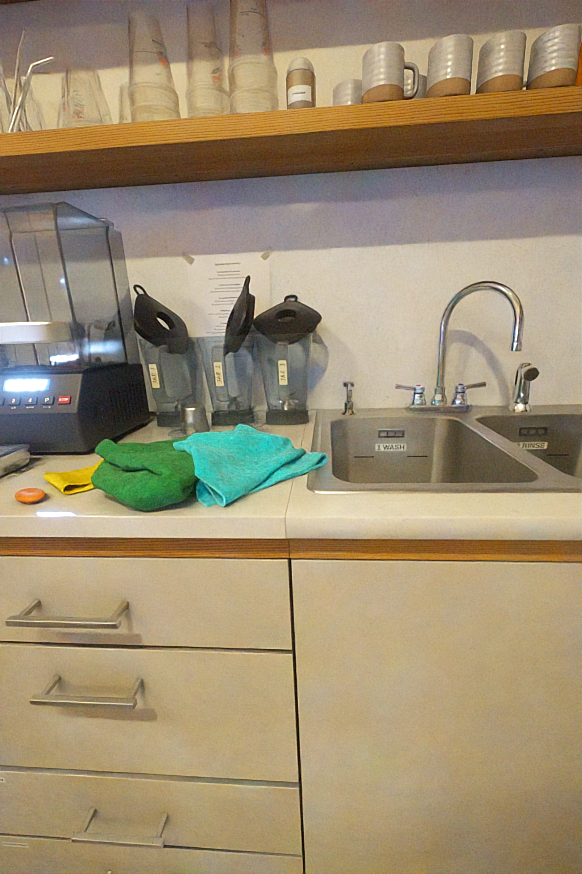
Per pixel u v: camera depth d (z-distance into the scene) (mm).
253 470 539
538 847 592
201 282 970
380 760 565
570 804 562
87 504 493
